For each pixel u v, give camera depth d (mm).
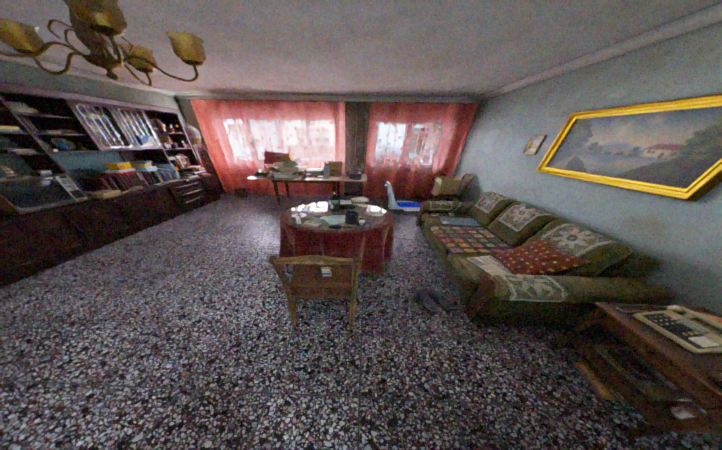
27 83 2147
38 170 2225
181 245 2544
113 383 1124
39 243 1962
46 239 2003
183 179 3478
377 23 1359
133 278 1946
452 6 1172
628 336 984
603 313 1088
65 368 1192
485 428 976
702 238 1156
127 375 1163
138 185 2999
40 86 2233
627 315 1027
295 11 1246
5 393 1072
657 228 1334
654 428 869
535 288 1216
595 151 1719
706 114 1168
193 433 942
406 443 923
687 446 931
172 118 3520
